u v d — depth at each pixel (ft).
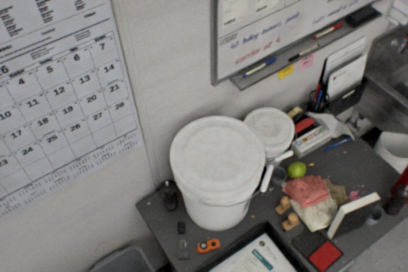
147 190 5.170
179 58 3.881
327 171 5.314
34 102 3.188
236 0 3.737
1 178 3.520
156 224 4.917
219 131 4.410
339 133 5.557
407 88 6.824
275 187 5.188
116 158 4.266
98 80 3.416
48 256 4.865
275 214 4.966
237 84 4.406
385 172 5.289
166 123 4.453
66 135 3.628
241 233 4.828
